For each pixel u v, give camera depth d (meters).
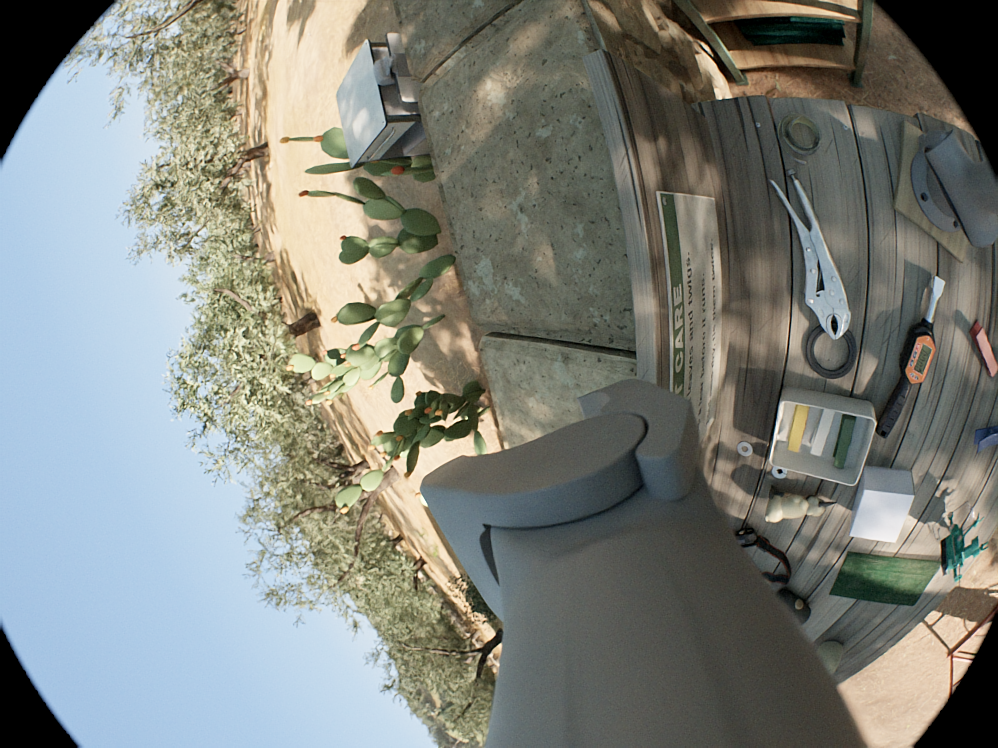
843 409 0.291
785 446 0.425
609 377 0.465
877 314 0.231
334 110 2.778
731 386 0.482
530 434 0.700
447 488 0.102
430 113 0.463
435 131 0.480
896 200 0.133
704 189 0.300
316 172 1.100
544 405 0.616
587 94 0.270
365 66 0.754
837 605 0.358
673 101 0.230
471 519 0.096
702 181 0.294
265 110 6.007
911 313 0.180
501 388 0.708
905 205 0.123
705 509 0.062
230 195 7.227
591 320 0.445
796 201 0.270
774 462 0.415
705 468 0.518
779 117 0.218
